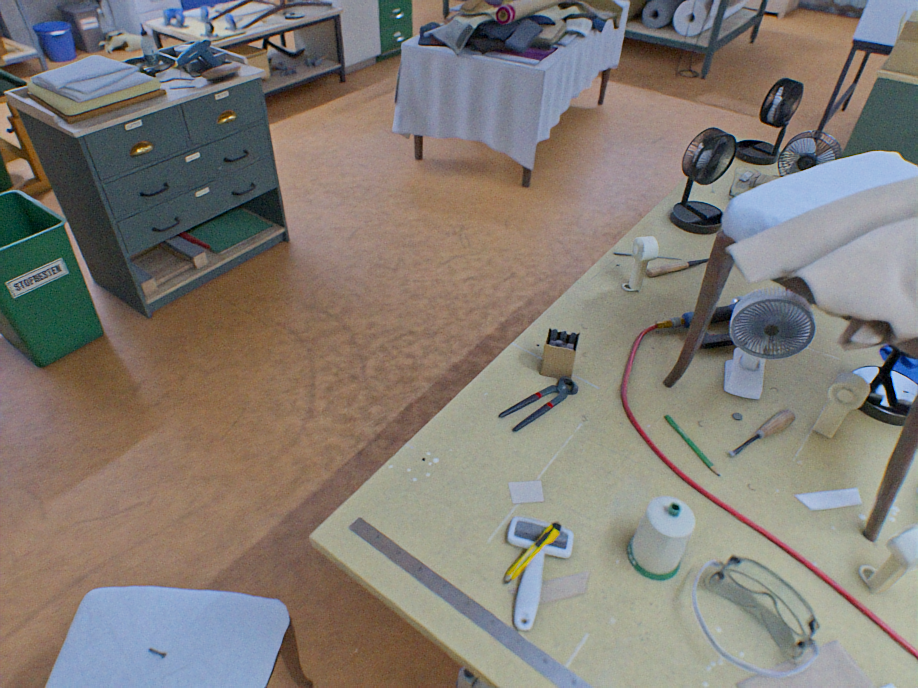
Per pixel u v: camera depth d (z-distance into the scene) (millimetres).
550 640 989
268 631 1315
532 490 1199
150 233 2640
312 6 4795
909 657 981
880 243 895
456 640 985
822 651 982
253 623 1322
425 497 1183
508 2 4019
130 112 2354
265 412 2408
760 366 1403
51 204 3550
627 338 1543
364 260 3198
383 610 1838
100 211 2484
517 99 3469
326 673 1704
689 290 1700
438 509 1164
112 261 2703
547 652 975
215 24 4307
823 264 897
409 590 1045
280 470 2205
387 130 4422
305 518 2063
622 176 3968
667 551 1017
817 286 892
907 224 910
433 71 3599
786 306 1254
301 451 2270
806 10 7221
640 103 4918
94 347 2662
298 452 2267
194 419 2373
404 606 1025
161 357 2625
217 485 2152
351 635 1781
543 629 1001
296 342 2715
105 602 1348
